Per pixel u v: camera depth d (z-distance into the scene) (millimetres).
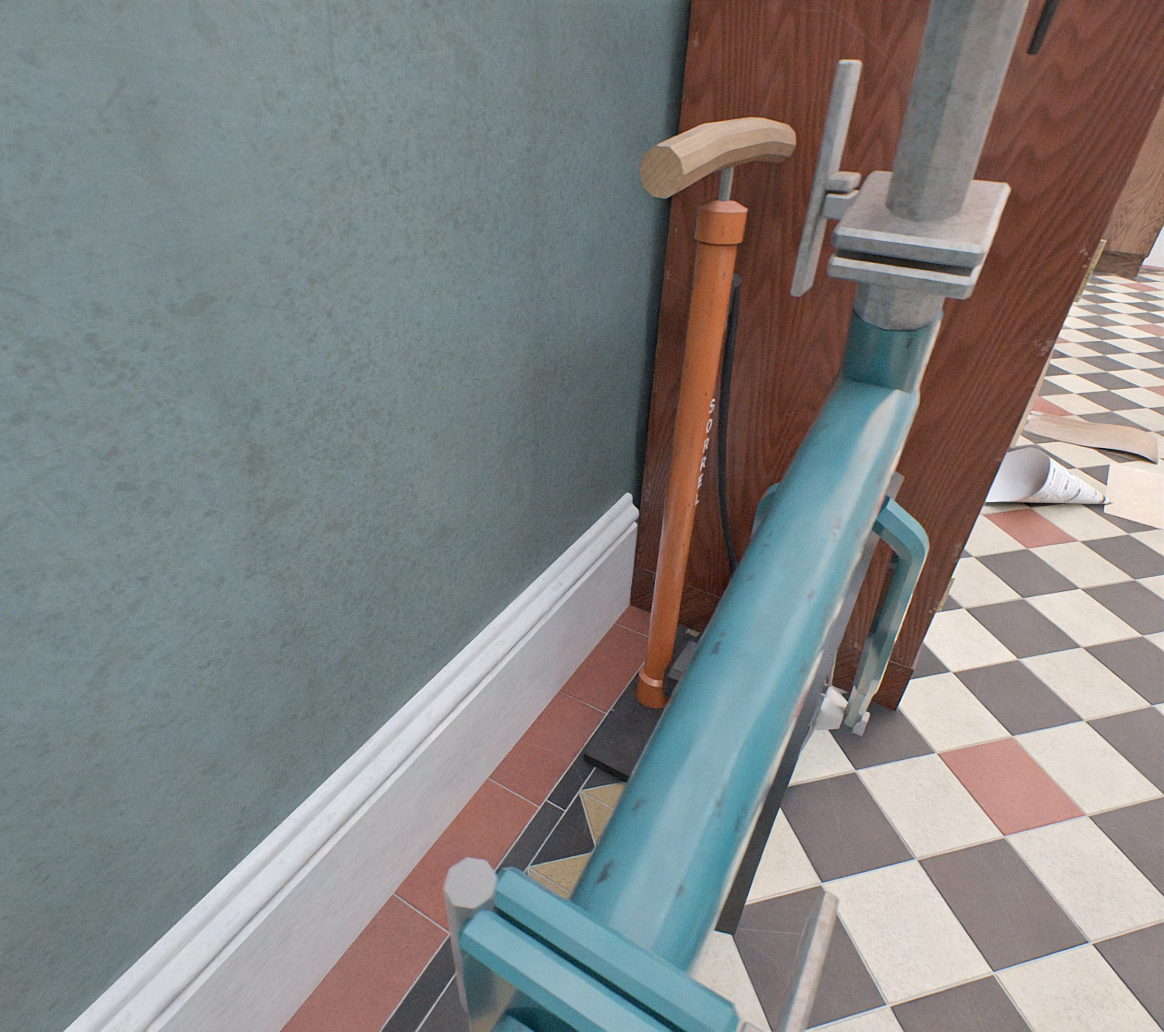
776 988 606
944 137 266
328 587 479
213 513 380
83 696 348
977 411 655
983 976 621
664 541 717
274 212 355
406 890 667
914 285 294
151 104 291
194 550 377
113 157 285
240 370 367
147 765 395
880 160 599
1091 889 689
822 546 293
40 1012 386
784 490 322
